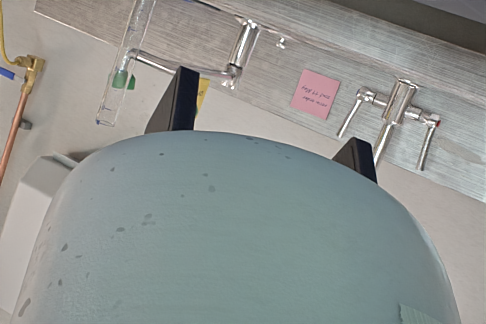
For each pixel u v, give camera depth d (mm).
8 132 1529
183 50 1321
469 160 1126
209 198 89
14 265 1375
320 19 552
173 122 114
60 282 83
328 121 1215
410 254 99
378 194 105
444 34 559
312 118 1227
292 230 88
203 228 85
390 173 1199
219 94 1320
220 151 96
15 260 1373
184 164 93
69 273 83
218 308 77
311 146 1253
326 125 1217
